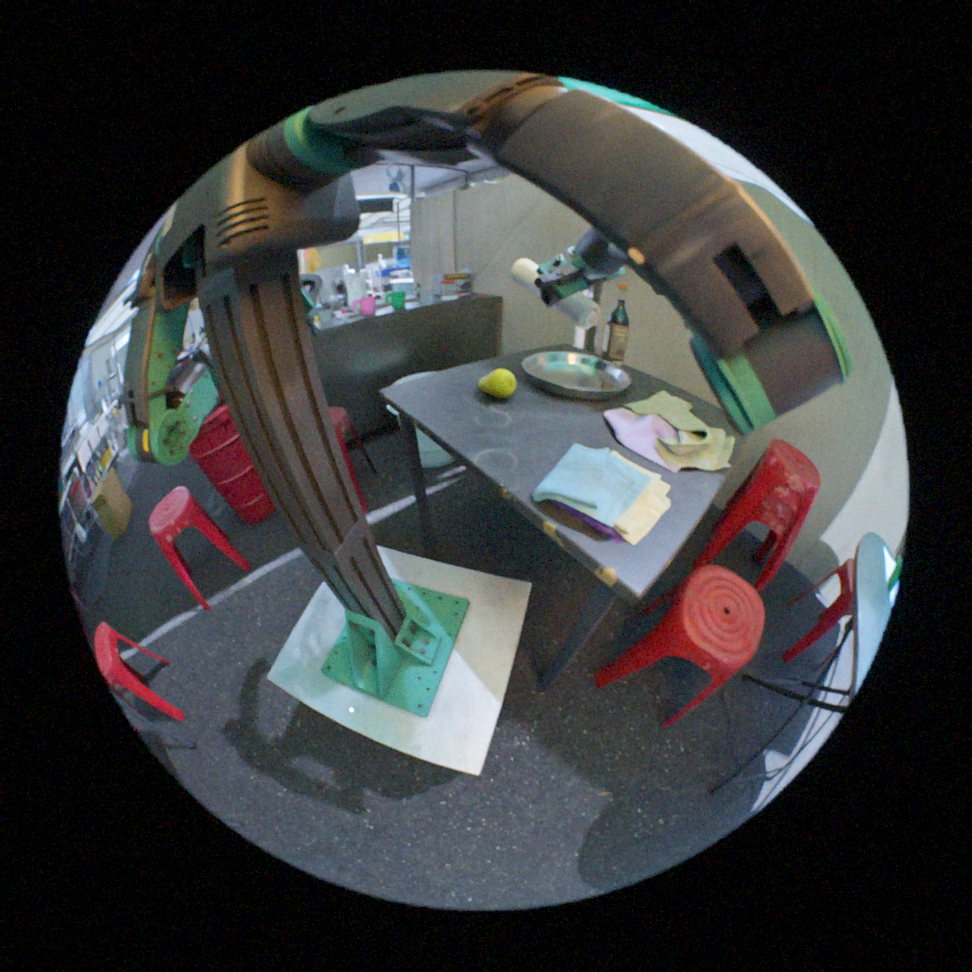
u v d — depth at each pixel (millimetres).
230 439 1046
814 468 700
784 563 1104
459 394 720
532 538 1335
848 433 602
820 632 574
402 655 505
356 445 1908
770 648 797
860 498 594
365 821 471
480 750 388
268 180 66
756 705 632
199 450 962
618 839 386
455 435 580
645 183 52
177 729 459
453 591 627
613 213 68
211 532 977
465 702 455
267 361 176
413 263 2430
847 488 669
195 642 833
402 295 1508
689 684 791
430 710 441
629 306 1304
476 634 555
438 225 1958
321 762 616
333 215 123
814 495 639
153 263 79
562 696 832
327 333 1313
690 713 706
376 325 1489
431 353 1818
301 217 103
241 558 1135
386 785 594
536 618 1053
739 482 1239
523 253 1602
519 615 584
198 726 539
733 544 1243
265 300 146
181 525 826
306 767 586
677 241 63
